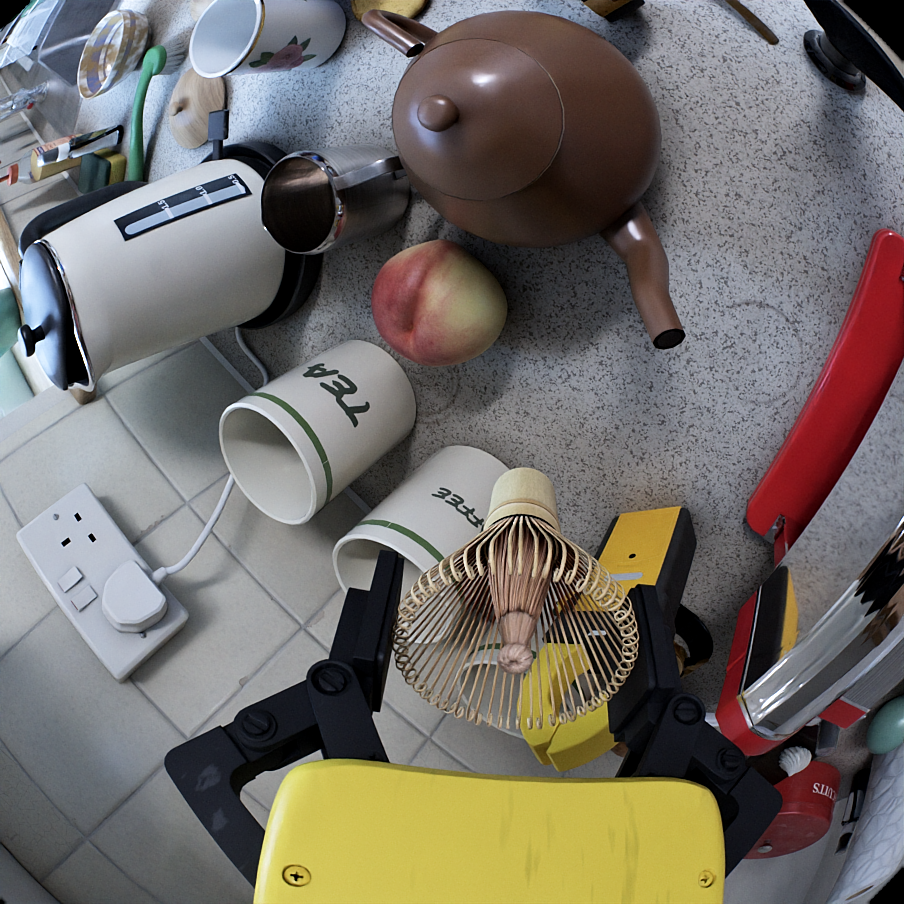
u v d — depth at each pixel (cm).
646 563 32.6
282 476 43.7
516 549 17.7
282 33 24.6
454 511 37.8
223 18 25.0
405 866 7.5
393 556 15.2
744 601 36.8
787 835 36.2
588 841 8.1
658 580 30.5
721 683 41.9
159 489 44.5
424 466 42.8
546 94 16.9
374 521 36.8
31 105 46.9
